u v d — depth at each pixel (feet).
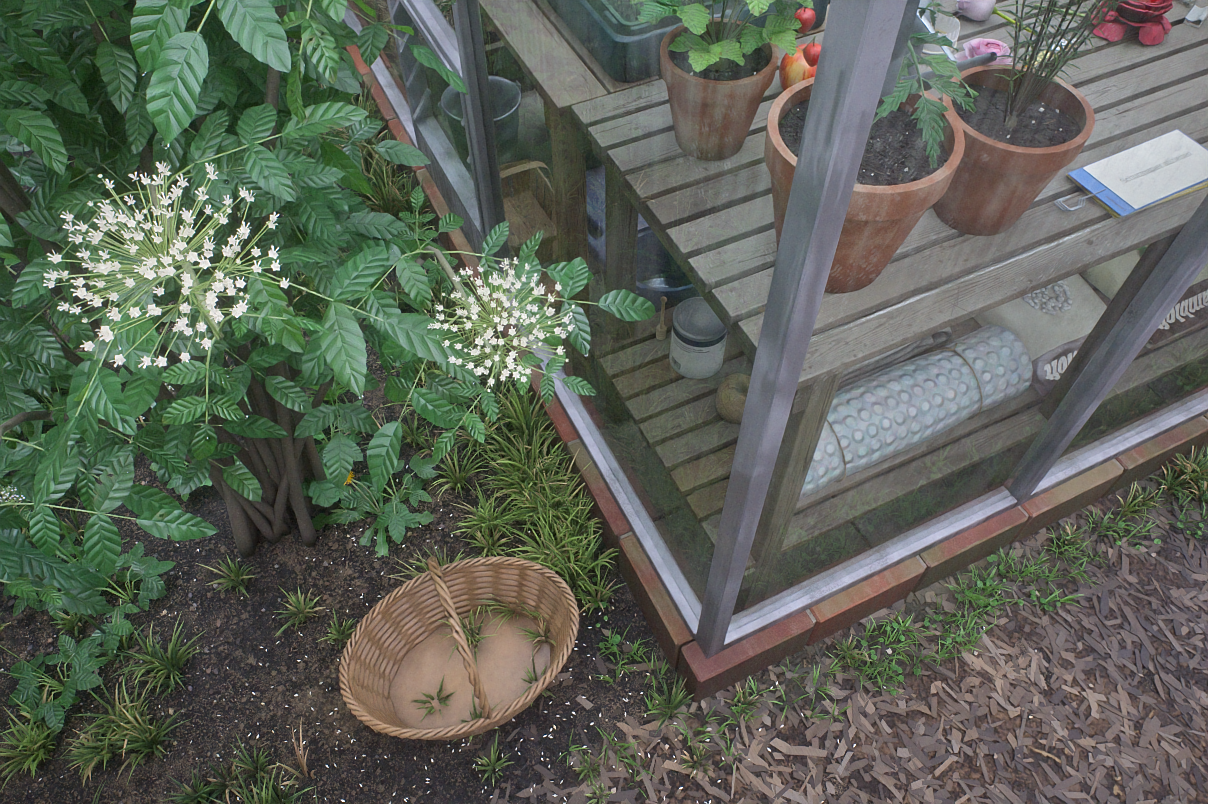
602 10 4.631
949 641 5.455
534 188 7.886
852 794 4.981
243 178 2.640
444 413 2.701
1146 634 5.525
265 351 3.618
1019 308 5.649
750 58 3.975
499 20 4.897
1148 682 5.350
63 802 4.975
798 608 5.116
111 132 3.107
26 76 3.041
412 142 7.745
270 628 5.577
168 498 2.951
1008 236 3.864
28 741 5.081
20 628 5.584
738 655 5.055
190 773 5.064
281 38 1.509
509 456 6.127
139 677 5.394
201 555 5.883
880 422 4.837
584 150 4.620
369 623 5.042
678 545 5.897
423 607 5.352
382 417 6.535
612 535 5.603
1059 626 5.554
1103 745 5.128
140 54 1.802
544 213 7.823
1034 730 5.178
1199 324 5.817
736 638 5.010
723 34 3.776
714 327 5.325
